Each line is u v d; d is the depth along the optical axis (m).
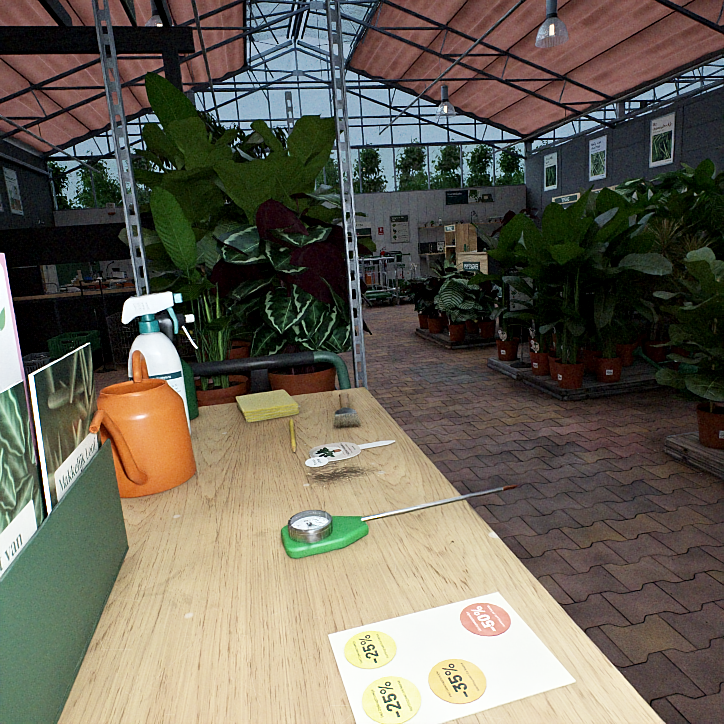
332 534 0.563
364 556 0.542
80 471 0.478
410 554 0.540
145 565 0.555
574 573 1.937
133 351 0.890
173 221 1.451
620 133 11.608
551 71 11.266
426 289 6.677
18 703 0.320
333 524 0.583
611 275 3.758
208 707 0.373
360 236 14.966
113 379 5.837
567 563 1.999
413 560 0.529
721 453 2.644
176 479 0.741
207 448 0.885
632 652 1.557
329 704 0.368
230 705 0.374
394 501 0.654
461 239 12.569
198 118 1.924
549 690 0.367
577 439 3.188
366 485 0.704
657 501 2.401
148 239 1.866
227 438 0.927
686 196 4.803
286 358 1.239
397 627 0.436
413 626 0.436
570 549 2.086
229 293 1.426
